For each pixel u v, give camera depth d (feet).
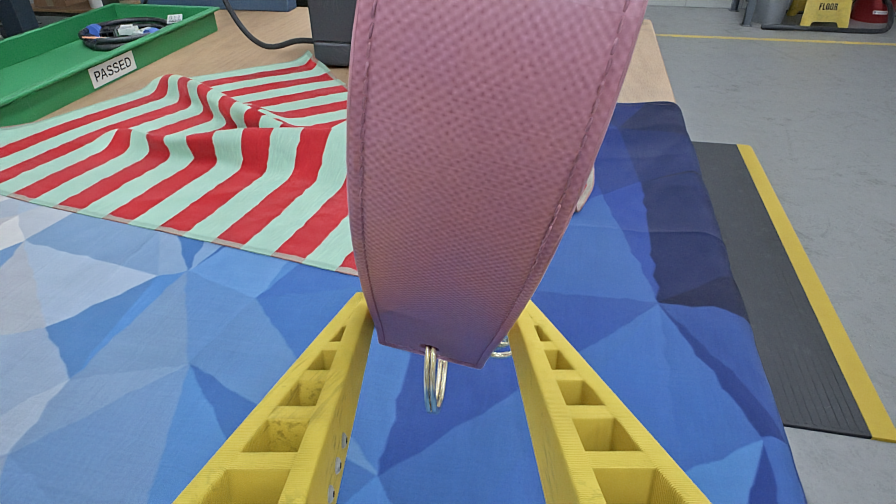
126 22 2.623
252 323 1.024
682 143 1.582
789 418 4.276
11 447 0.817
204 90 1.765
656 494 0.257
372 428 0.836
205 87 1.771
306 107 1.859
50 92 1.853
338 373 0.342
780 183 7.273
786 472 0.760
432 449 0.806
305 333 1.001
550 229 0.254
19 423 0.851
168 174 1.488
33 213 1.345
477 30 0.206
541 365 0.352
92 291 1.104
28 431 0.840
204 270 1.155
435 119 0.226
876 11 13.380
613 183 1.428
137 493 0.756
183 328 1.016
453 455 0.797
